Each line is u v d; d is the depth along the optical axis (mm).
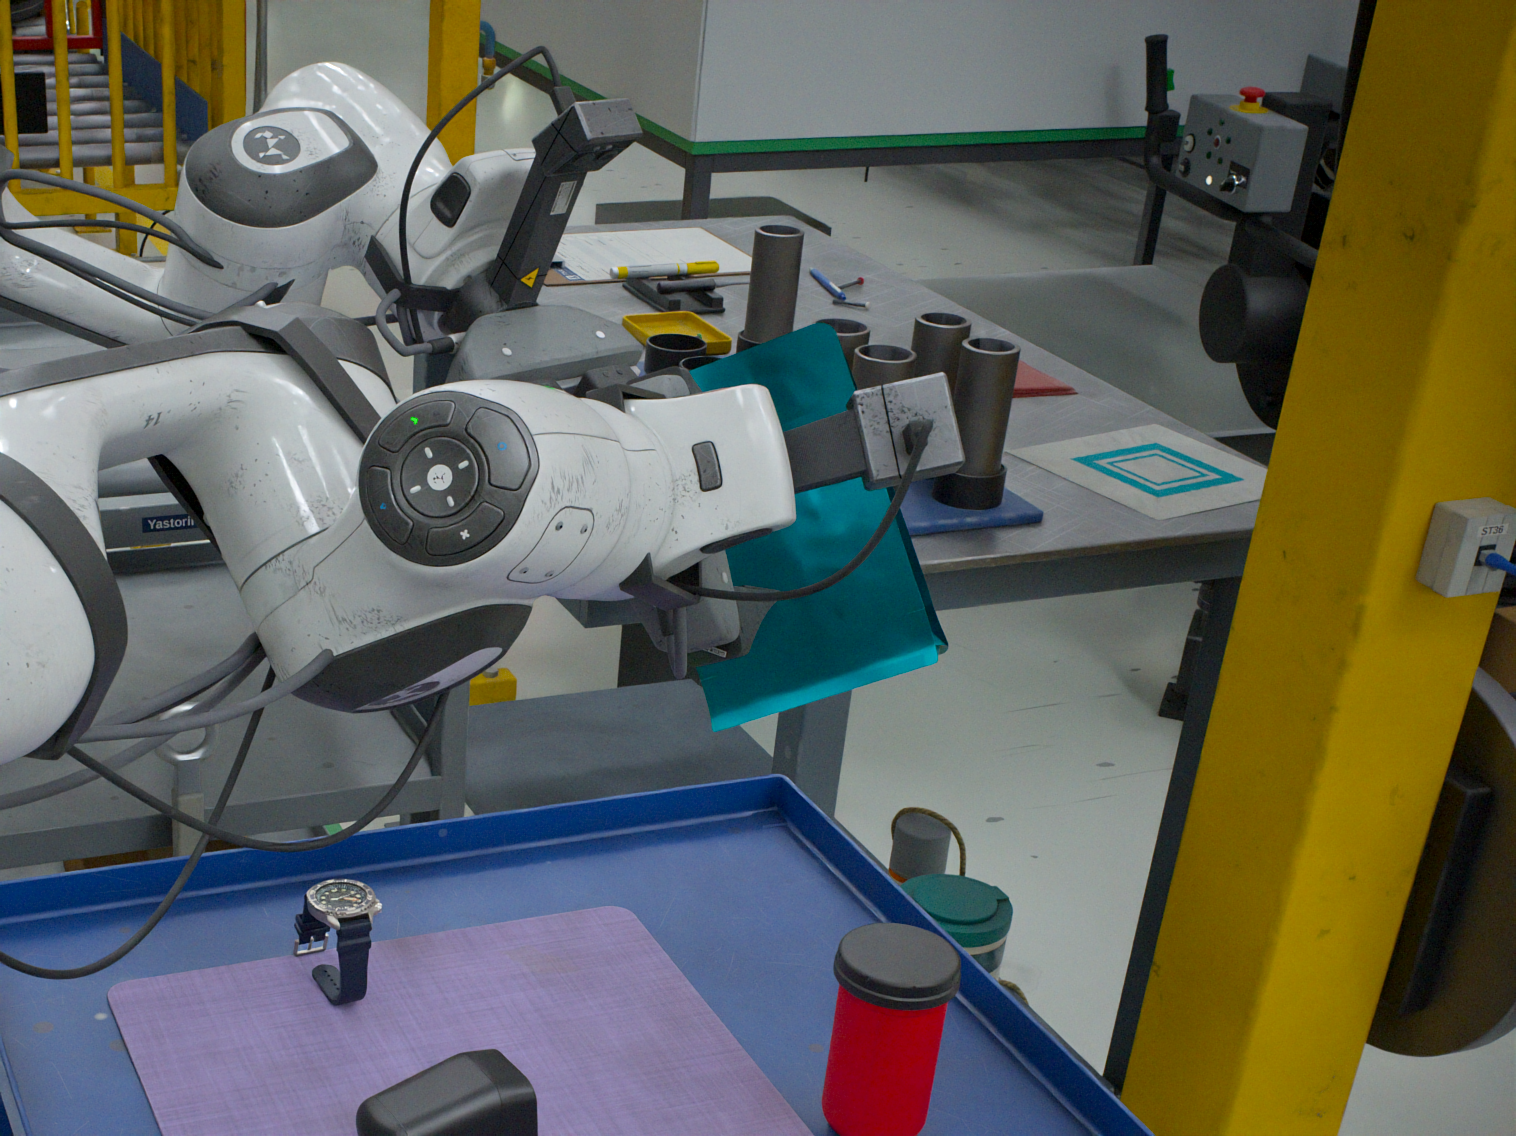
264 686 992
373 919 1516
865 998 1248
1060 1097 1365
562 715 3268
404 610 900
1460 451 1782
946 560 2004
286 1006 1413
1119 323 5124
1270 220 3601
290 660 933
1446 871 1989
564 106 1202
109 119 5134
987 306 5203
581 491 875
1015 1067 1393
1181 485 2200
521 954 1479
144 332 1349
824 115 3778
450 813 2381
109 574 776
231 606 2797
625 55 3919
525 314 1282
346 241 1307
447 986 1442
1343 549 1838
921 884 2498
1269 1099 2100
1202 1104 2121
